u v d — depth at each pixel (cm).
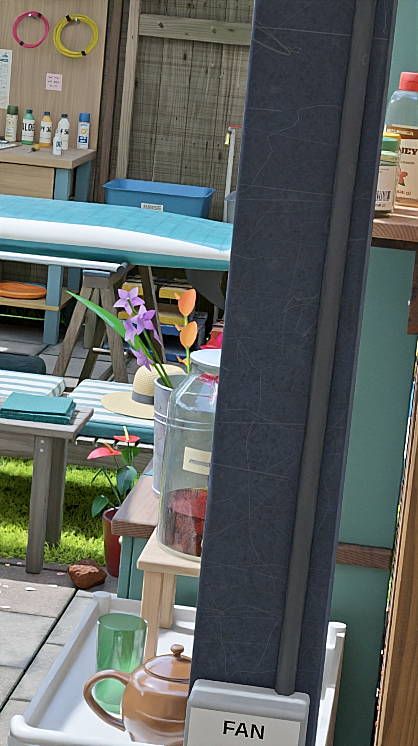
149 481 338.5
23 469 659.2
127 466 546.2
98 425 588.7
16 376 637.5
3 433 547.4
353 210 111.1
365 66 108.4
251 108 110.7
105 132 908.7
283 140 110.8
